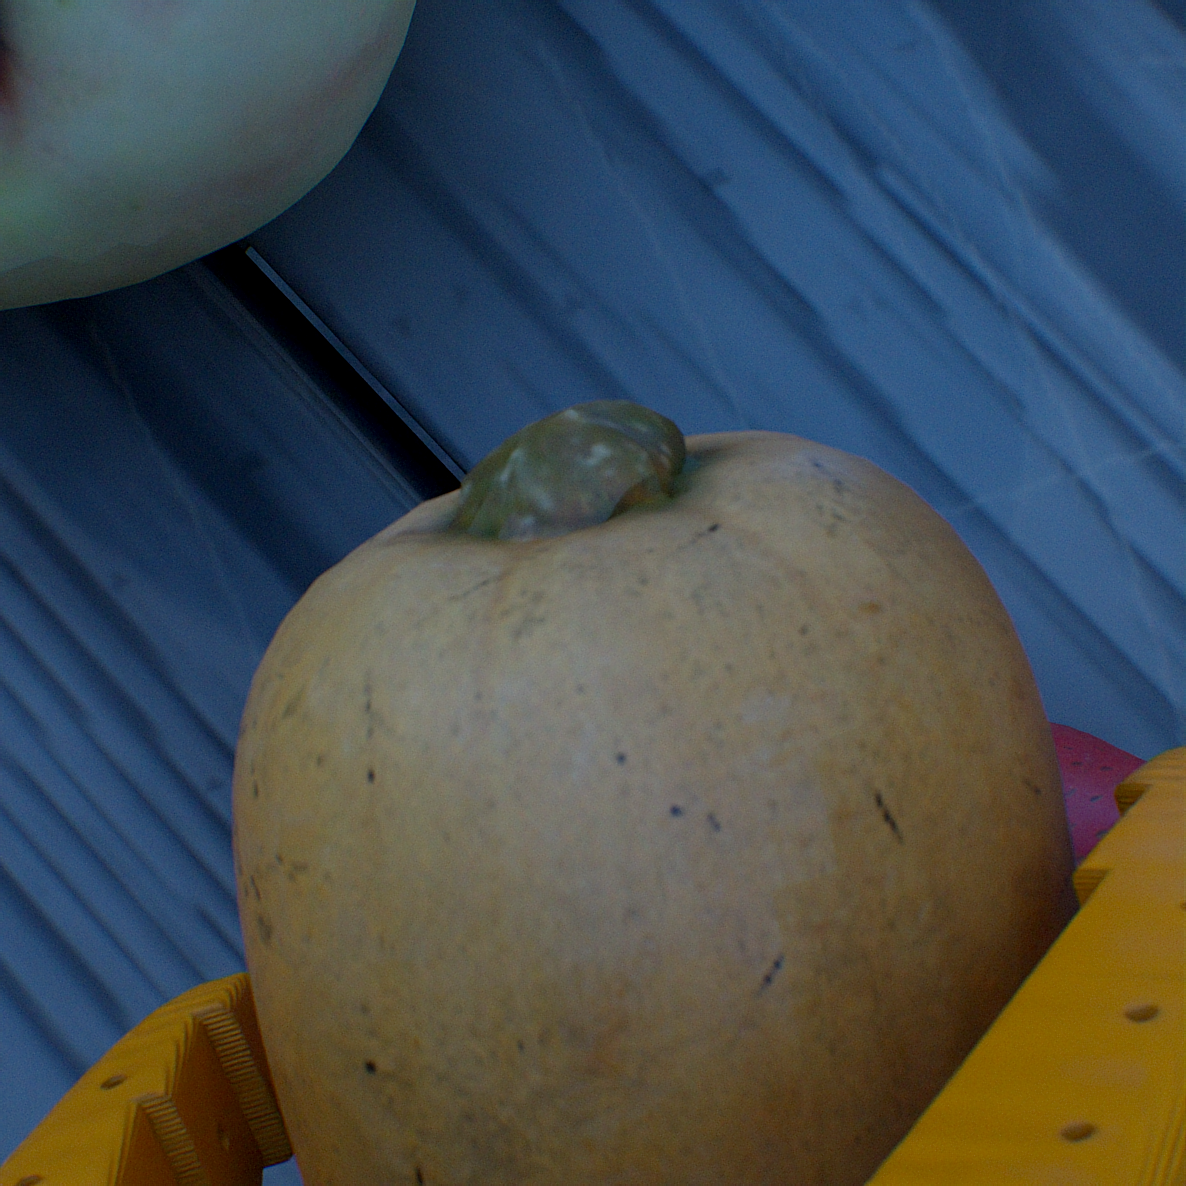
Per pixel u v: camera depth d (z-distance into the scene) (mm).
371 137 289
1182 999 159
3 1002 293
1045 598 270
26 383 297
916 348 275
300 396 289
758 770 169
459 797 170
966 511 273
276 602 288
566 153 284
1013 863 178
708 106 281
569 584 173
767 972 169
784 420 277
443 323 286
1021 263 273
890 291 276
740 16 281
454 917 170
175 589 291
